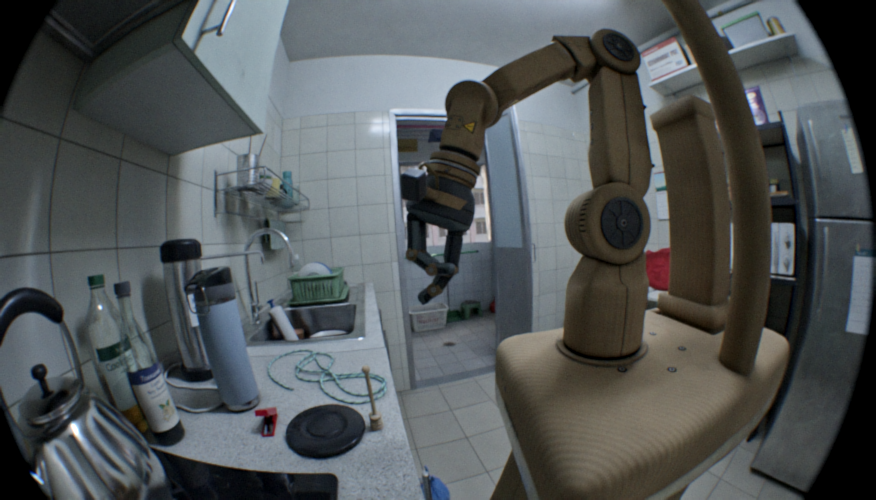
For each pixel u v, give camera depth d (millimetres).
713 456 92
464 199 273
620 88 213
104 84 118
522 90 247
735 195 123
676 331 238
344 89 1643
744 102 82
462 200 270
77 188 157
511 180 1714
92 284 170
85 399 58
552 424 172
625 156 220
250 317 847
